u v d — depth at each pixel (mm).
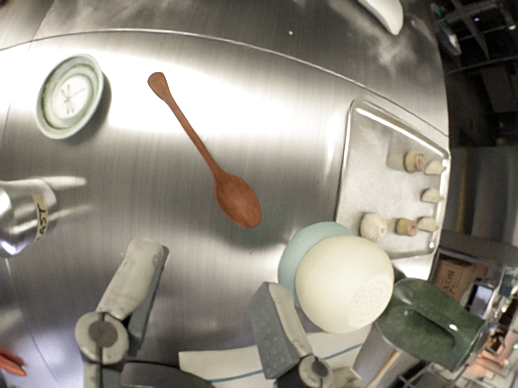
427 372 1931
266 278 252
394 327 269
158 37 188
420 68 333
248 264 243
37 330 141
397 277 341
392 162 303
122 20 168
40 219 129
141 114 193
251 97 229
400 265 339
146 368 192
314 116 256
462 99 1859
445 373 1998
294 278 170
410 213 329
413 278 317
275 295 72
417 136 316
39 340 139
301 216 260
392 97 302
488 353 1794
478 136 2097
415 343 229
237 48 219
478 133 2095
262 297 74
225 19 210
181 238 216
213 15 205
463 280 1184
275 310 66
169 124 204
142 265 52
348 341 315
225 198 225
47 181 158
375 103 289
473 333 154
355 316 124
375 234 265
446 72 1699
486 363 1642
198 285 225
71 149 168
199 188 219
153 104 196
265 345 58
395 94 305
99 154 181
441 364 179
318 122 258
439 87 361
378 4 274
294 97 246
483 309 2182
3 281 120
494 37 1622
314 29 248
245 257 241
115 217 191
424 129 338
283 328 59
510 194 763
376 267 129
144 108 194
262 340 62
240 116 227
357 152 277
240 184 226
